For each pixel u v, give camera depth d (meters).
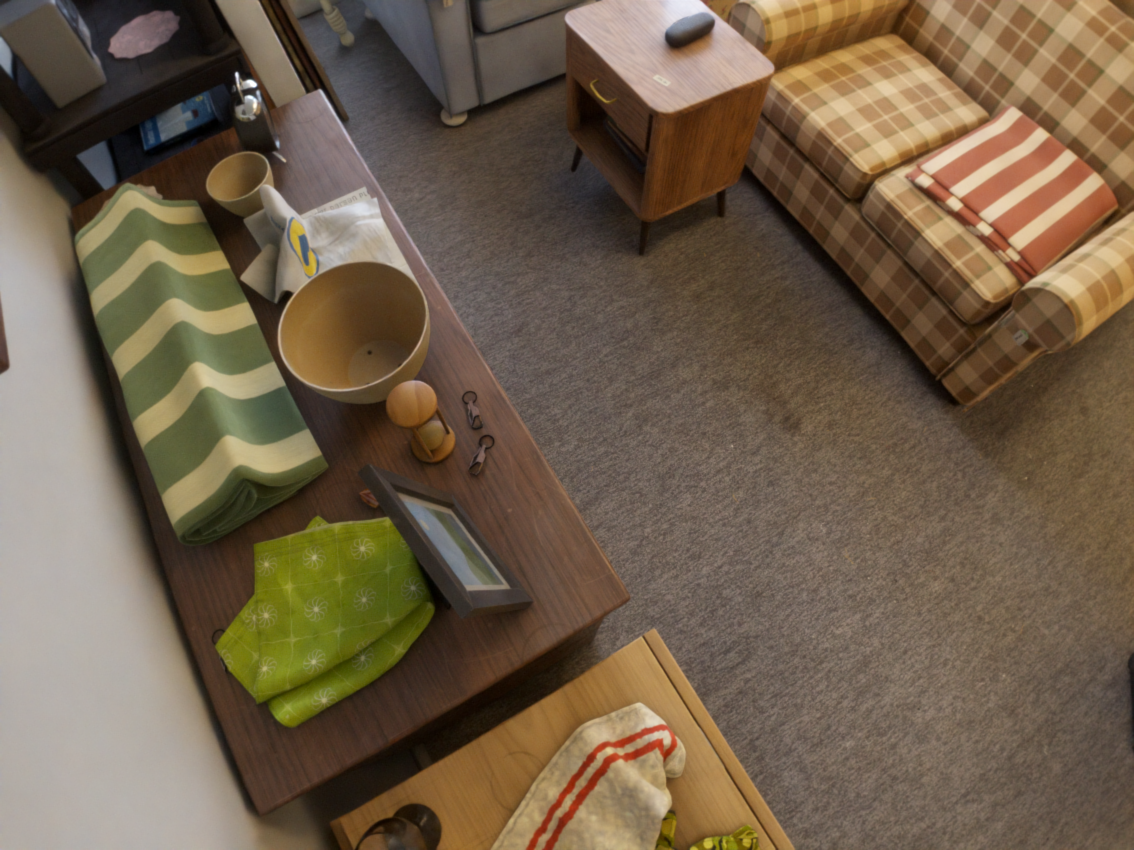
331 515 0.752
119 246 0.807
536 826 0.720
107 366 0.829
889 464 1.697
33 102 0.888
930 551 1.603
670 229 1.995
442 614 0.709
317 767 0.643
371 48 2.348
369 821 0.721
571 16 1.559
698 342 1.836
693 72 1.475
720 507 1.647
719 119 1.543
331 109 1.022
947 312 1.567
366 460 0.779
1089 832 1.324
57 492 0.608
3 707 0.398
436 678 0.683
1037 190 1.499
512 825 0.719
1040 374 1.815
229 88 0.985
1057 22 1.427
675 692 0.786
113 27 0.959
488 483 0.770
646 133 1.518
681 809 0.732
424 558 0.529
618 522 1.629
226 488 0.675
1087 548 1.605
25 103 0.800
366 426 0.797
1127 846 1.305
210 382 0.717
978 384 1.586
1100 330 1.884
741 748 1.422
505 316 1.862
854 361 1.819
